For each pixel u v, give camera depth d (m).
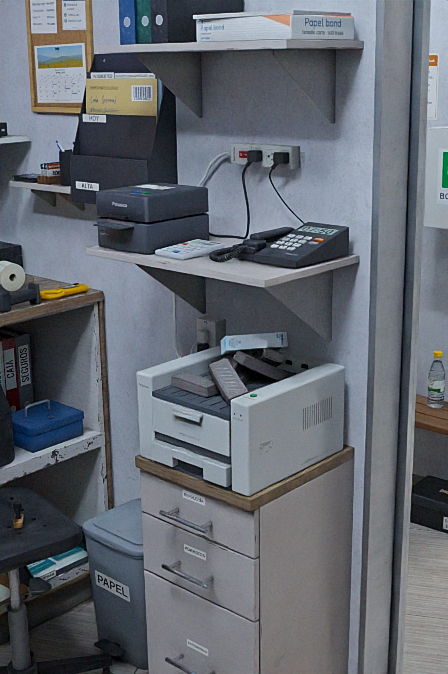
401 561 2.561
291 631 2.351
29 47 2.935
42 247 3.125
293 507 2.262
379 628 2.579
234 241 2.471
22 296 2.735
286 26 1.982
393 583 2.596
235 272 2.111
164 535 2.388
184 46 2.144
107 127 2.680
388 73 2.154
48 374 3.183
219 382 2.210
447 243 3.611
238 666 2.303
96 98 2.726
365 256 2.273
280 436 2.191
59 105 2.905
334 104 2.237
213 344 2.622
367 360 2.334
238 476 2.153
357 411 2.388
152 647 2.524
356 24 2.154
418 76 2.224
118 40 2.684
